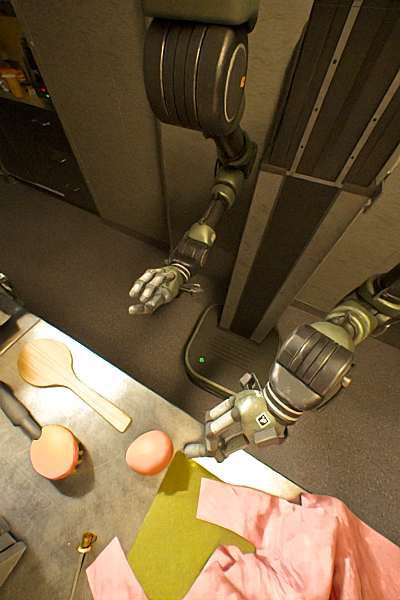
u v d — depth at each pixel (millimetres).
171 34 251
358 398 1255
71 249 1878
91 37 964
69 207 2237
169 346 1395
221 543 312
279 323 1528
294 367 285
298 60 347
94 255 1847
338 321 339
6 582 286
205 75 253
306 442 1119
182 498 338
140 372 1292
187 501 336
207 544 311
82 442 378
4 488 339
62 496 336
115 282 1684
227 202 621
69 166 1730
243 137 539
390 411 1221
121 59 969
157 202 1518
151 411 410
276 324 1522
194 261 538
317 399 276
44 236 1962
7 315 475
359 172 421
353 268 1155
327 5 298
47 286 1636
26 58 1337
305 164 450
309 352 273
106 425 394
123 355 1349
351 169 423
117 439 382
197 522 323
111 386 433
